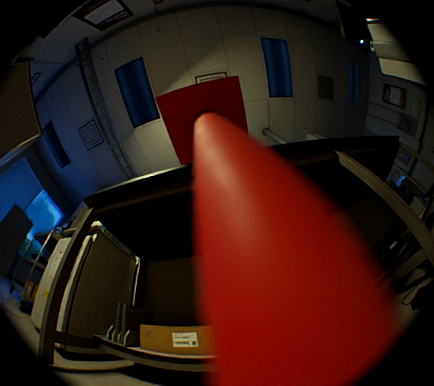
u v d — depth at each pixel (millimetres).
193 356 255
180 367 211
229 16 980
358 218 845
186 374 292
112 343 248
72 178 2290
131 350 241
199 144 190
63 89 1132
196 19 998
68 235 719
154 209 690
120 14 518
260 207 61
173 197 656
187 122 498
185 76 1622
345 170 687
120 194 603
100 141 1980
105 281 604
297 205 55
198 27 1102
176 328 360
